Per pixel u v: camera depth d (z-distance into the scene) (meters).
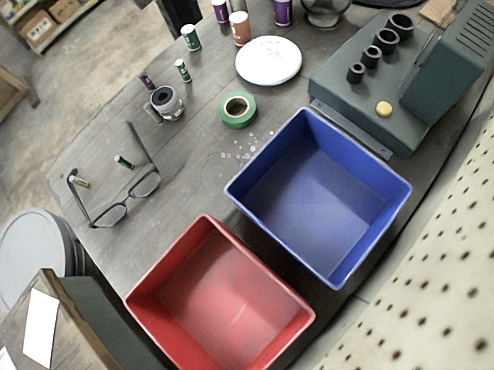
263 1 0.471
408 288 0.170
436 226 0.201
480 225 0.138
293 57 0.391
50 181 0.408
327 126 0.298
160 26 1.751
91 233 0.370
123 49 1.729
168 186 0.376
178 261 0.321
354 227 0.326
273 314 0.308
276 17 0.423
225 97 0.386
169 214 0.364
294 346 0.297
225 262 0.332
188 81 0.421
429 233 0.205
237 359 0.296
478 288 0.102
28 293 0.353
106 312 0.433
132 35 1.766
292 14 0.451
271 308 0.310
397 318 0.153
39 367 0.315
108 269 0.350
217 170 0.374
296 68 0.389
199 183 0.372
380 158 0.352
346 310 0.294
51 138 1.577
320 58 0.412
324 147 0.348
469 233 0.144
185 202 0.366
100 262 0.355
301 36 0.431
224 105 0.382
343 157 0.330
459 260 0.135
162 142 0.399
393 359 0.123
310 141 0.364
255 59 0.386
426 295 0.142
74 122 1.584
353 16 0.436
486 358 0.070
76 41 1.868
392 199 0.312
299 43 0.426
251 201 0.351
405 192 0.275
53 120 1.624
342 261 0.314
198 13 1.050
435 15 0.413
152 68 0.449
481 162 0.193
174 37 1.145
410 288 0.168
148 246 0.354
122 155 0.401
